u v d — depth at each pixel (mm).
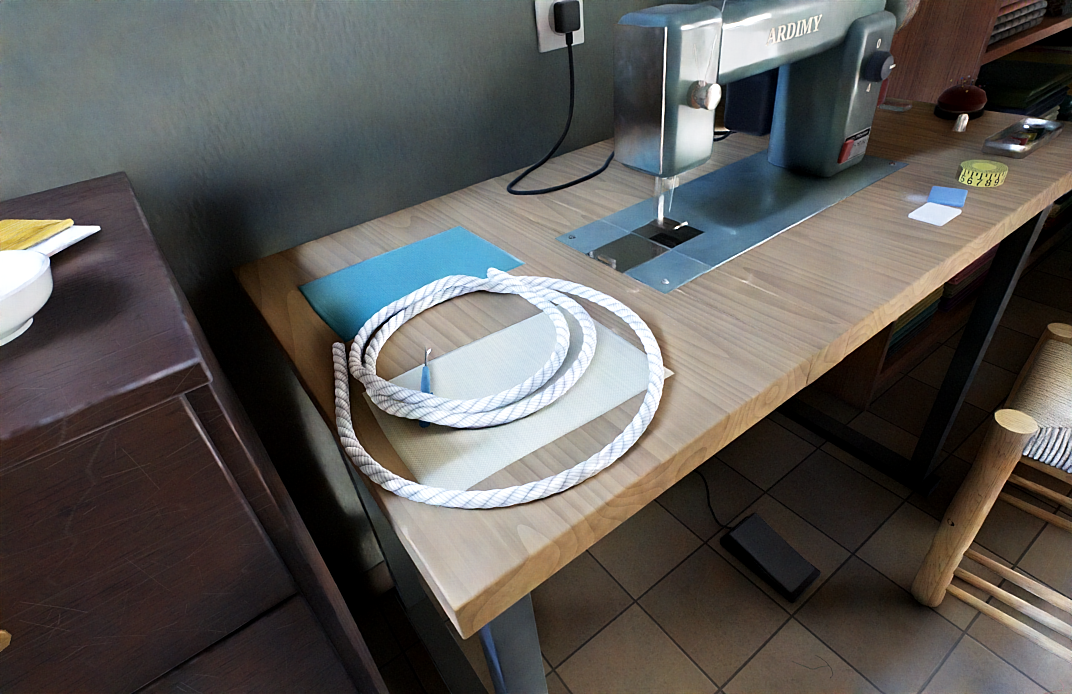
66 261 432
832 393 1500
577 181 833
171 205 661
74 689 351
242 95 656
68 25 548
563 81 904
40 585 312
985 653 971
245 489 384
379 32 714
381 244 733
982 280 1666
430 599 1146
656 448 410
